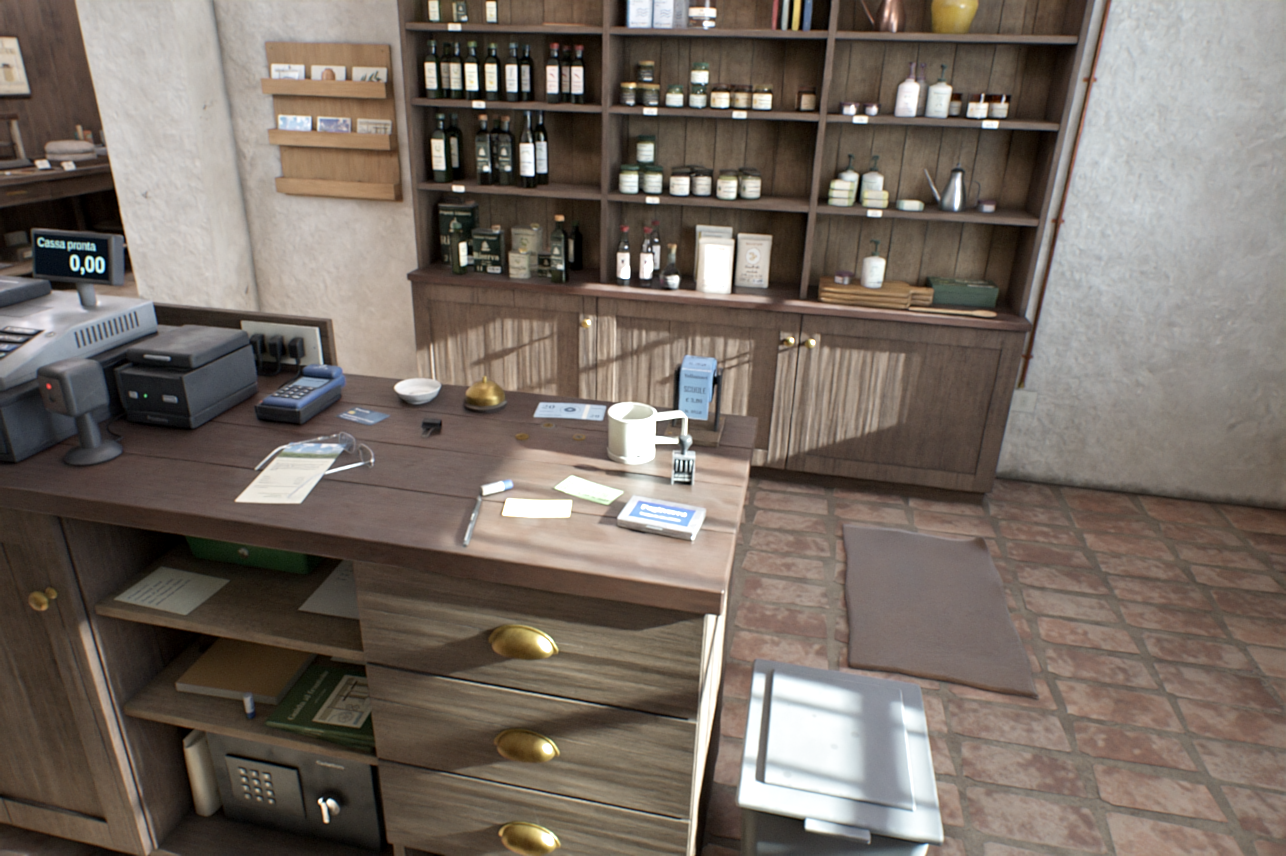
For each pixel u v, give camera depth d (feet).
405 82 10.075
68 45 19.974
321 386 5.164
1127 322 10.165
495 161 10.691
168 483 4.217
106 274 4.965
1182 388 10.322
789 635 7.997
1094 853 5.832
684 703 3.783
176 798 5.369
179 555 5.010
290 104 11.354
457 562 3.711
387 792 4.456
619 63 9.976
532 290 10.441
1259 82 8.956
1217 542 9.823
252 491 4.157
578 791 4.144
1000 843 5.888
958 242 10.174
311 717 4.675
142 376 4.727
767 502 10.435
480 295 10.674
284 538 3.877
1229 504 10.765
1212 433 10.451
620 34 9.502
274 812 5.278
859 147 10.000
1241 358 10.046
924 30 9.388
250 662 5.114
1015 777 6.435
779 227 10.564
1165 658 7.818
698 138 10.361
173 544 5.094
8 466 4.341
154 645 5.027
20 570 4.445
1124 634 8.141
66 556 4.349
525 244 10.907
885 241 10.354
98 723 4.764
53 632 4.542
